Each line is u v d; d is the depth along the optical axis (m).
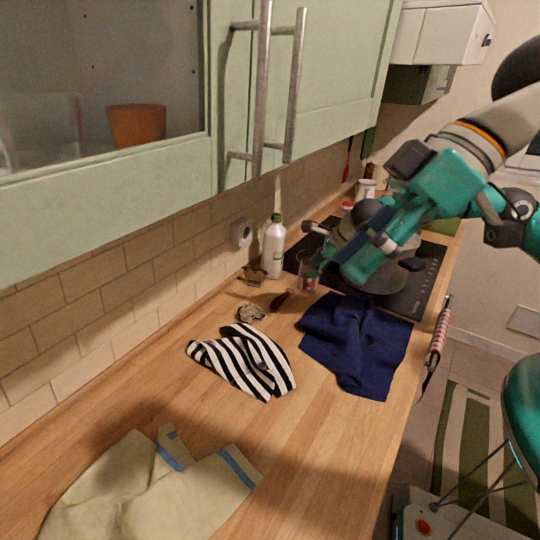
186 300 1.004
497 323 2.061
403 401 0.779
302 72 0.501
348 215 0.793
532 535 1.324
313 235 1.490
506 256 1.900
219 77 0.350
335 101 0.635
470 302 2.105
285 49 0.446
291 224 1.467
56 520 0.542
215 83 0.348
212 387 0.804
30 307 0.610
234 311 1.047
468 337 2.183
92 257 0.688
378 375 0.839
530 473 0.655
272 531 0.560
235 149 0.412
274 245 1.133
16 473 0.631
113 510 0.555
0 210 0.222
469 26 0.702
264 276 1.150
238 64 0.368
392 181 0.366
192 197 0.376
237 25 0.334
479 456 1.575
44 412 0.708
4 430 0.645
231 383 0.811
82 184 0.264
